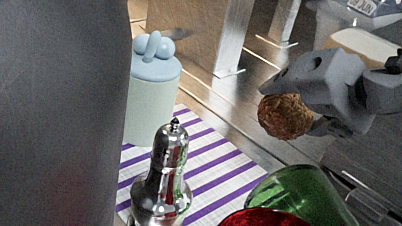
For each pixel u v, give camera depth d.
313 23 0.911
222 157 0.491
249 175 0.473
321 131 0.393
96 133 0.157
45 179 0.134
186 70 0.651
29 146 0.124
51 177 0.136
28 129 0.123
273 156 0.516
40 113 0.126
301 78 0.328
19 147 0.120
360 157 0.479
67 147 0.140
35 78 0.125
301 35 0.844
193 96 0.595
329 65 0.313
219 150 0.501
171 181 0.343
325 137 0.562
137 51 0.448
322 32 0.876
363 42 0.717
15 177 0.121
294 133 0.389
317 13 0.969
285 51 0.768
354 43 0.708
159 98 0.450
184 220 0.405
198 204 0.425
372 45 0.713
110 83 0.164
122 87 0.181
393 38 0.915
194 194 0.435
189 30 0.664
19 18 0.123
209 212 0.419
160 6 0.698
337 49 0.319
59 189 0.144
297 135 0.394
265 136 0.542
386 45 0.723
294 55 0.760
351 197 0.459
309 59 0.336
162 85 0.441
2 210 0.121
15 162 0.120
